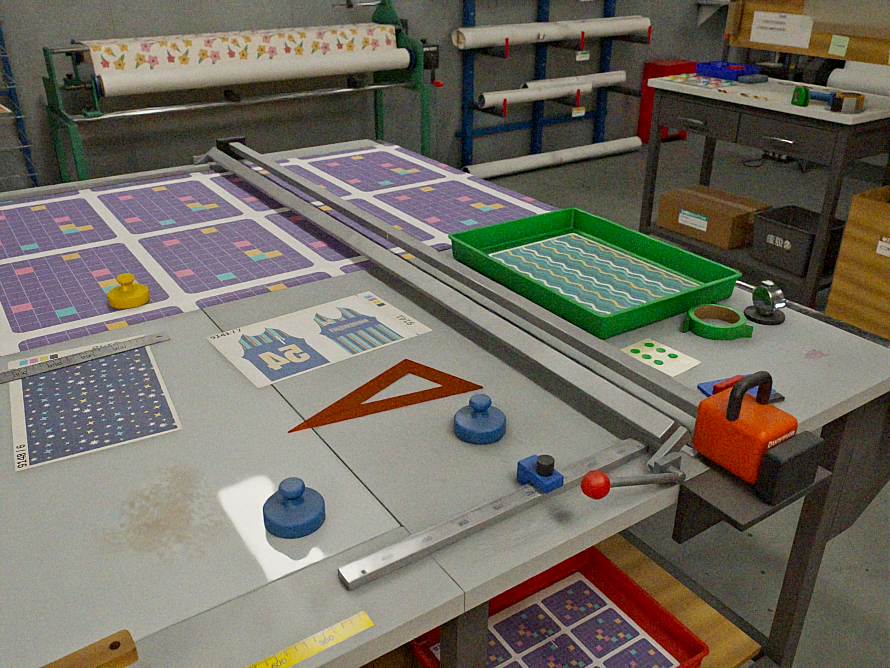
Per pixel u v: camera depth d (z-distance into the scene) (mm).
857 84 4929
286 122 4678
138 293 1455
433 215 1932
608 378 1226
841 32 3146
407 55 4325
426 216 1925
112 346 1314
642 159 5857
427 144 4526
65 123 3512
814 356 1290
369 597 821
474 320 1324
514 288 1512
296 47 4101
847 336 1354
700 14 6230
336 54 4137
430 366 1259
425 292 1438
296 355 1290
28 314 1428
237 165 2171
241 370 1246
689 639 1548
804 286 3253
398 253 1703
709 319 1414
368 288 1535
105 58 3626
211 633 779
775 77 7080
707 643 1586
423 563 865
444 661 970
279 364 1263
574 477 982
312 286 1544
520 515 937
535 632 1605
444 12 4989
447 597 821
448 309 1398
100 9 3920
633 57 6031
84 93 4020
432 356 1289
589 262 1646
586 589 1711
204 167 2288
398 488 982
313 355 1291
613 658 1548
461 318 1416
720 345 1324
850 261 3038
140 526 918
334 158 2420
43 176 4057
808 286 3238
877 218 2909
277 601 816
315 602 815
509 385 1206
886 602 1979
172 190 2117
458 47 4887
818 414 1139
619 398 1087
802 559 1449
